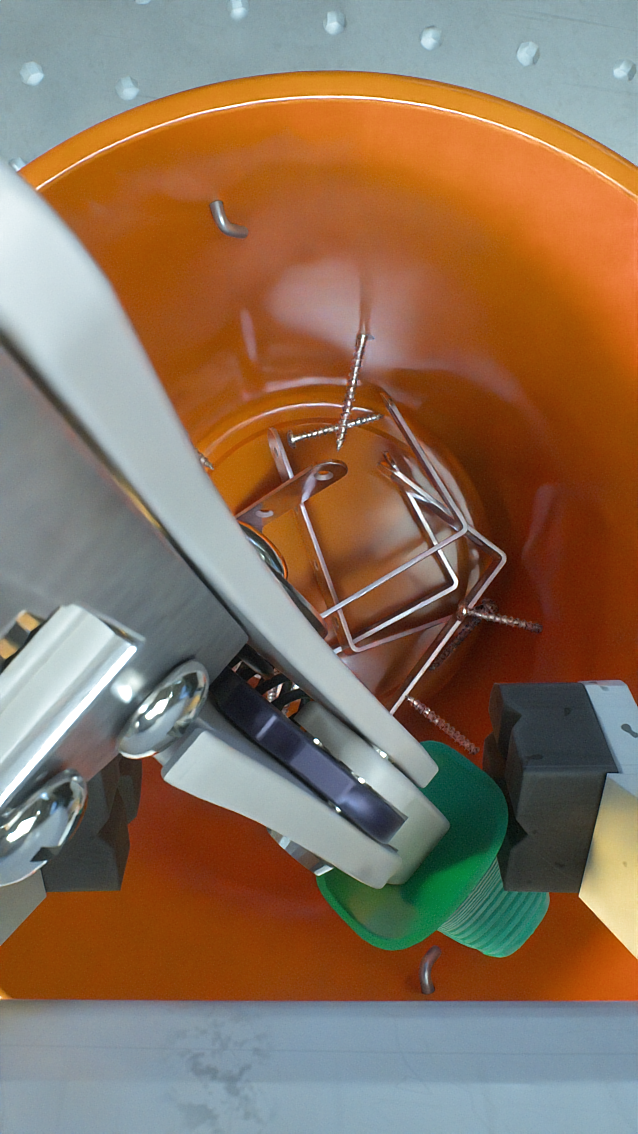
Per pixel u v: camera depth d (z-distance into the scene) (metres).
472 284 0.298
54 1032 0.058
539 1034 0.058
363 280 0.321
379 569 0.490
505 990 0.258
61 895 0.274
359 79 0.211
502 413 0.385
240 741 0.060
